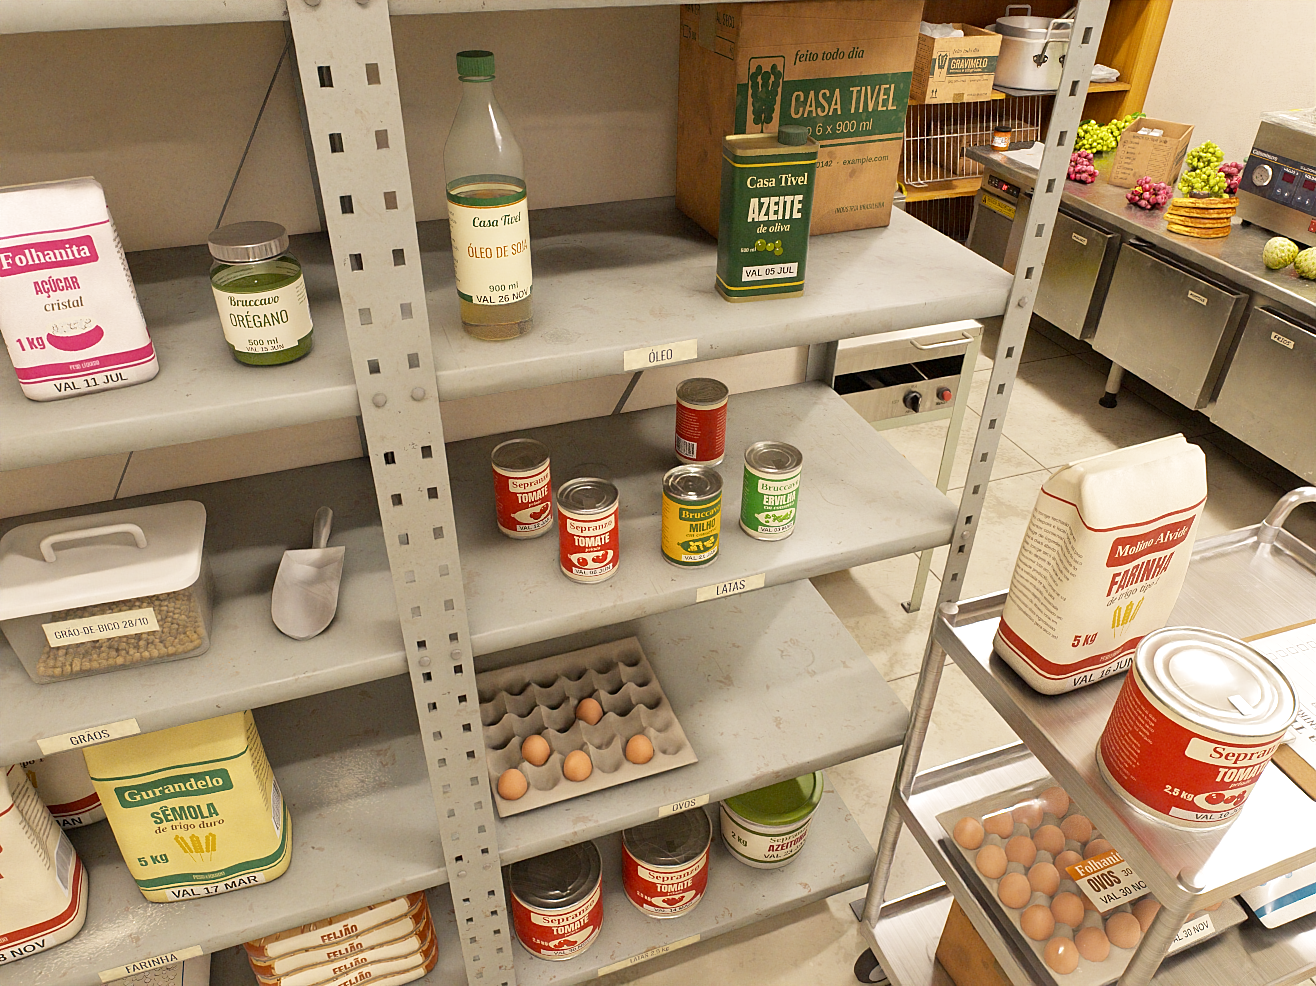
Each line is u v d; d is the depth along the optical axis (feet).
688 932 5.421
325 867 4.325
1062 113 3.261
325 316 3.325
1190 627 3.440
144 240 3.862
